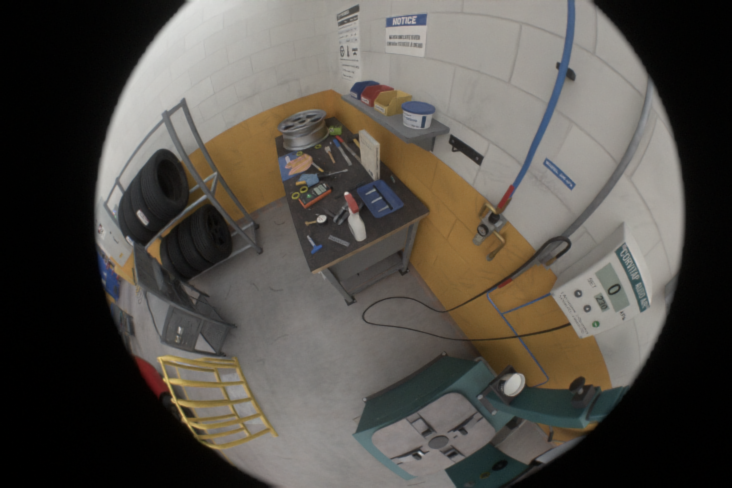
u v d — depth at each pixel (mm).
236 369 880
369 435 428
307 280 1593
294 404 836
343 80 1202
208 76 672
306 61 1171
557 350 426
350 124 1487
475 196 668
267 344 1160
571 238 353
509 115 398
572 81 184
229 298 1356
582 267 285
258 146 1494
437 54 471
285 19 728
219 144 1183
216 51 554
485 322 917
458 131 597
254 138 1410
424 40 467
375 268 1503
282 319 1335
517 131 401
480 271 812
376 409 712
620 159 153
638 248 123
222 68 722
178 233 982
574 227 311
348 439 669
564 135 280
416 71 599
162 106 440
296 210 957
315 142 1367
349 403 928
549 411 156
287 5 613
